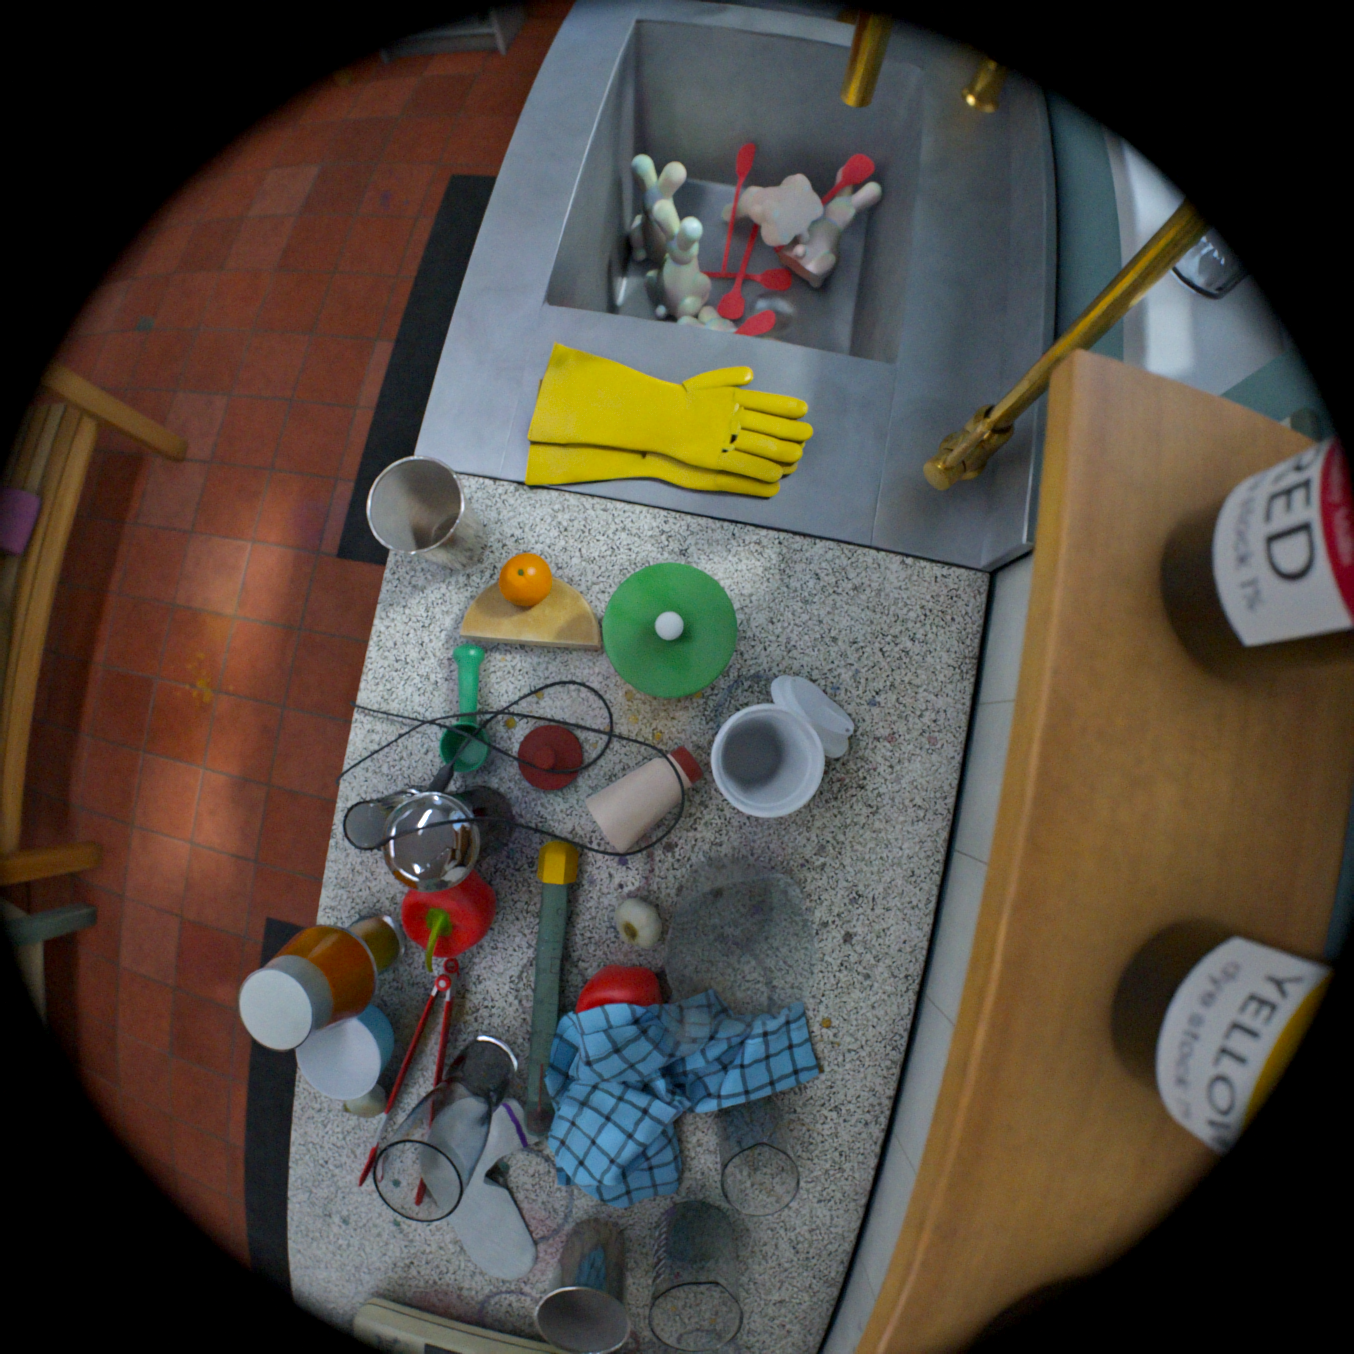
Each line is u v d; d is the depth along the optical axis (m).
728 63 0.739
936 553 0.630
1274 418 0.293
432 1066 0.607
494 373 0.647
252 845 1.519
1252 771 0.221
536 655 0.630
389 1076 0.606
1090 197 0.515
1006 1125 0.214
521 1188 0.598
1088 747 0.222
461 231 1.605
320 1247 0.594
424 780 0.624
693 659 0.530
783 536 0.634
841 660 0.626
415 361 1.584
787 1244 0.591
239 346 1.602
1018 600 0.574
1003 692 0.573
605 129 0.703
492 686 0.629
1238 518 0.182
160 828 1.523
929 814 0.616
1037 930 0.219
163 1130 1.472
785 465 0.628
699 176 0.955
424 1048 0.608
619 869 0.617
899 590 0.630
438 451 0.642
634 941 0.583
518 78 1.646
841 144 0.842
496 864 0.618
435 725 0.603
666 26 0.689
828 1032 0.605
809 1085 0.602
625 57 0.695
